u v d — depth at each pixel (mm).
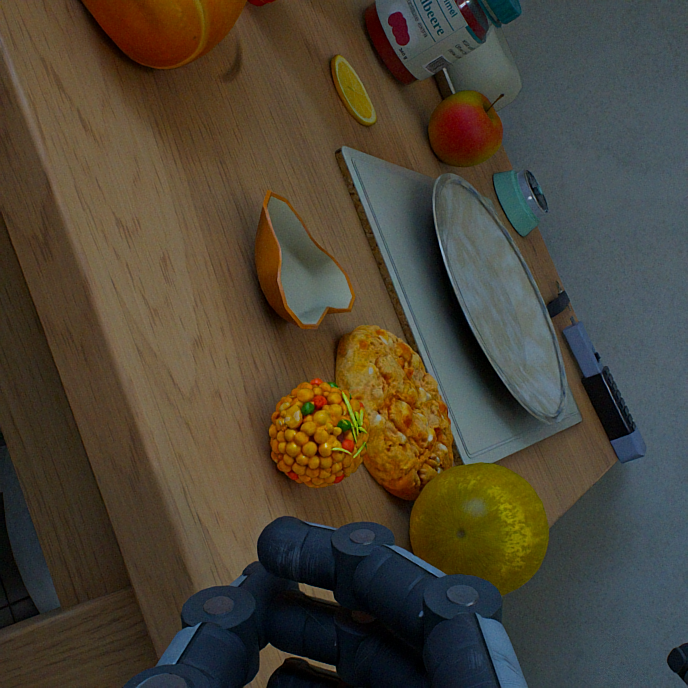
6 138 318
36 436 376
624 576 947
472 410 544
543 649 993
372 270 516
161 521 297
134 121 368
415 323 524
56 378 369
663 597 931
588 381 824
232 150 430
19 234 319
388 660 212
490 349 607
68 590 373
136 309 320
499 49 803
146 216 348
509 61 818
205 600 232
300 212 466
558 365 695
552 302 823
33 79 323
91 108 346
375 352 434
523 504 393
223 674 210
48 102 325
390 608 202
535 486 606
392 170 597
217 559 304
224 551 308
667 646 932
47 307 315
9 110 317
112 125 353
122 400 302
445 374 530
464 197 667
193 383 331
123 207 338
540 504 409
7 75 316
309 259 424
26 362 376
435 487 402
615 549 950
